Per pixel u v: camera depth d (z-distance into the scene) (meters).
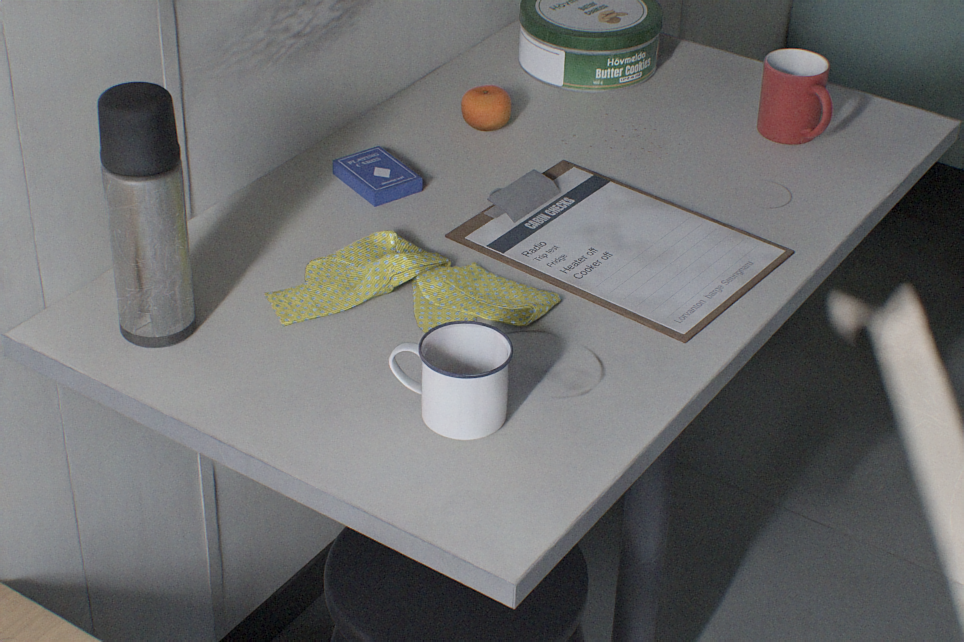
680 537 2.538
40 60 1.587
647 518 1.983
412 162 1.983
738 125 2.084
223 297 1.735
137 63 1.703
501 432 1.561
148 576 2.038
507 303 1.719
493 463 1.523
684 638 2.362
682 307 1.734
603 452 1.541
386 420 1.571
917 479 2.667
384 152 1.962
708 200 1.928
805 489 2.639
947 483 2.661
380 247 1.809
